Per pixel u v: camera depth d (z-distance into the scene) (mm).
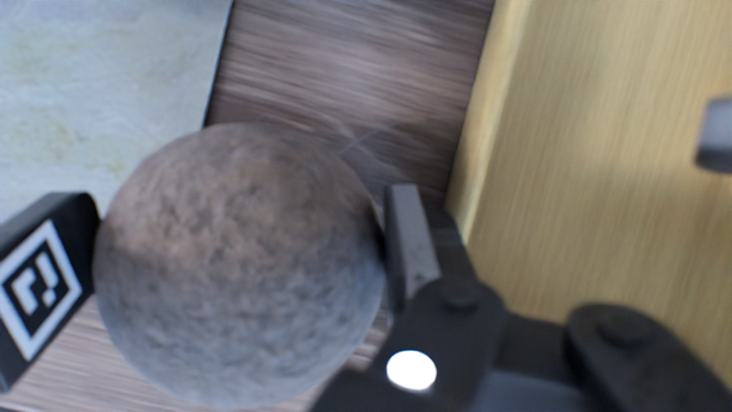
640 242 144
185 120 137
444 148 143
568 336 55
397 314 71
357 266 91
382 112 142
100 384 147
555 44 137
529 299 145
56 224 90
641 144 141
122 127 137
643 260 145
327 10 138
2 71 134
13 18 133
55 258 89
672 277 146
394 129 142
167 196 83
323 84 140
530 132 140
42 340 85
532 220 142
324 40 139
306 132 141
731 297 136
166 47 135
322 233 86
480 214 142
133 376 147
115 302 84
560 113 139
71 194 96
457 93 142
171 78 136
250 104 140
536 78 138
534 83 138
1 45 134
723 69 140
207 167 86
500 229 142
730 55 139
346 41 139
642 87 139
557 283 145
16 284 79
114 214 88
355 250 91
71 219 94
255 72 139
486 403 59
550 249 143
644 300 146
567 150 141
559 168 141
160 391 148
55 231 89
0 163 137
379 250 101
